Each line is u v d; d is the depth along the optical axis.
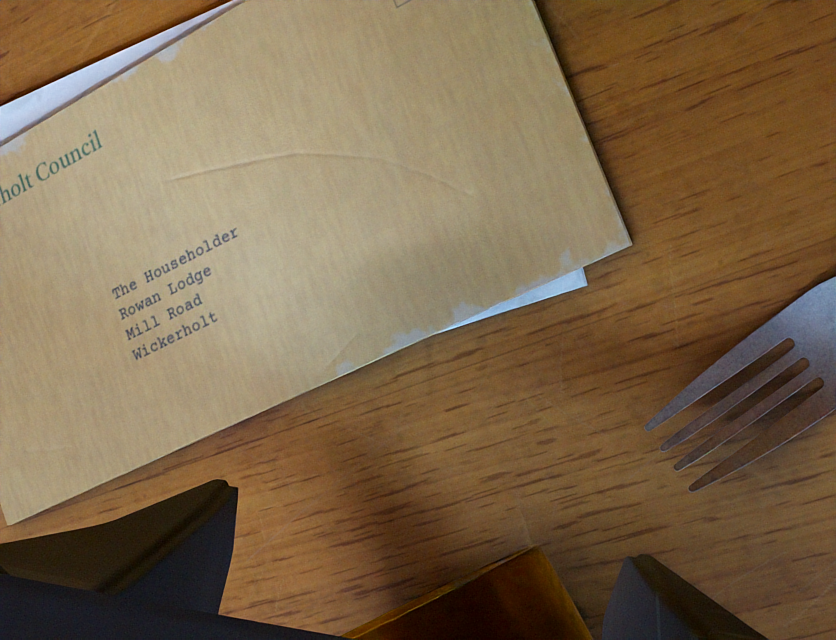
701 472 0.419
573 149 0.429
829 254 0.404
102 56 0.501
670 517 0.423
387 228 0.454
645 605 0.154
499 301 0.439
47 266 0.507
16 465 0.514
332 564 0.468
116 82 0.494
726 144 0.415
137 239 0.491
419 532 0.456
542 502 0.439
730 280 0.415
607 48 0.428
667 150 0.422
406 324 0.452
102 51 0.501
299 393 0.467
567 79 0.434
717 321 0.417
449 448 0.451
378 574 0.462
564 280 0.433
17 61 0.516
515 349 0.442
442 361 0.451
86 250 0.500
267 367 0.472
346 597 0.466
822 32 0.403
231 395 0.477
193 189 0.482
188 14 0.486
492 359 0.445
